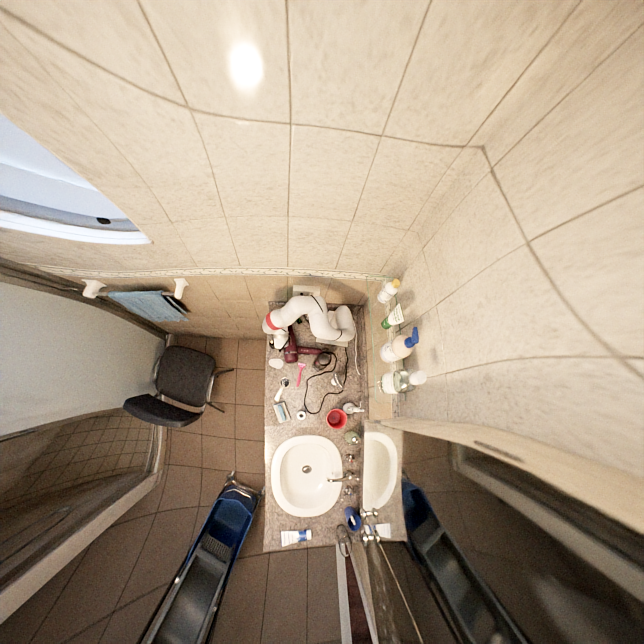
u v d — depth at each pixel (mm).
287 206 608
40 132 423
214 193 532
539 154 322
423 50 304
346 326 1037
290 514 964
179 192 508
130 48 317
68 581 1455
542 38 325
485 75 332
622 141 273
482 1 293
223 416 1859
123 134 392
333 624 1460
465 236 448
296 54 297
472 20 299
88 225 668
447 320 543
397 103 337
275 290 1143
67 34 326
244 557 1492
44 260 807
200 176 469
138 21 302
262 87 320
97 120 385
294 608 1454
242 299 1243
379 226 681
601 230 263
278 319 954
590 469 239
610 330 251
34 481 1552
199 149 404
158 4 291
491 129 383
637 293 244
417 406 661
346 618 1471
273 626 1431
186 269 909
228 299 1239
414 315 732
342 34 288
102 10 305
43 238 688
